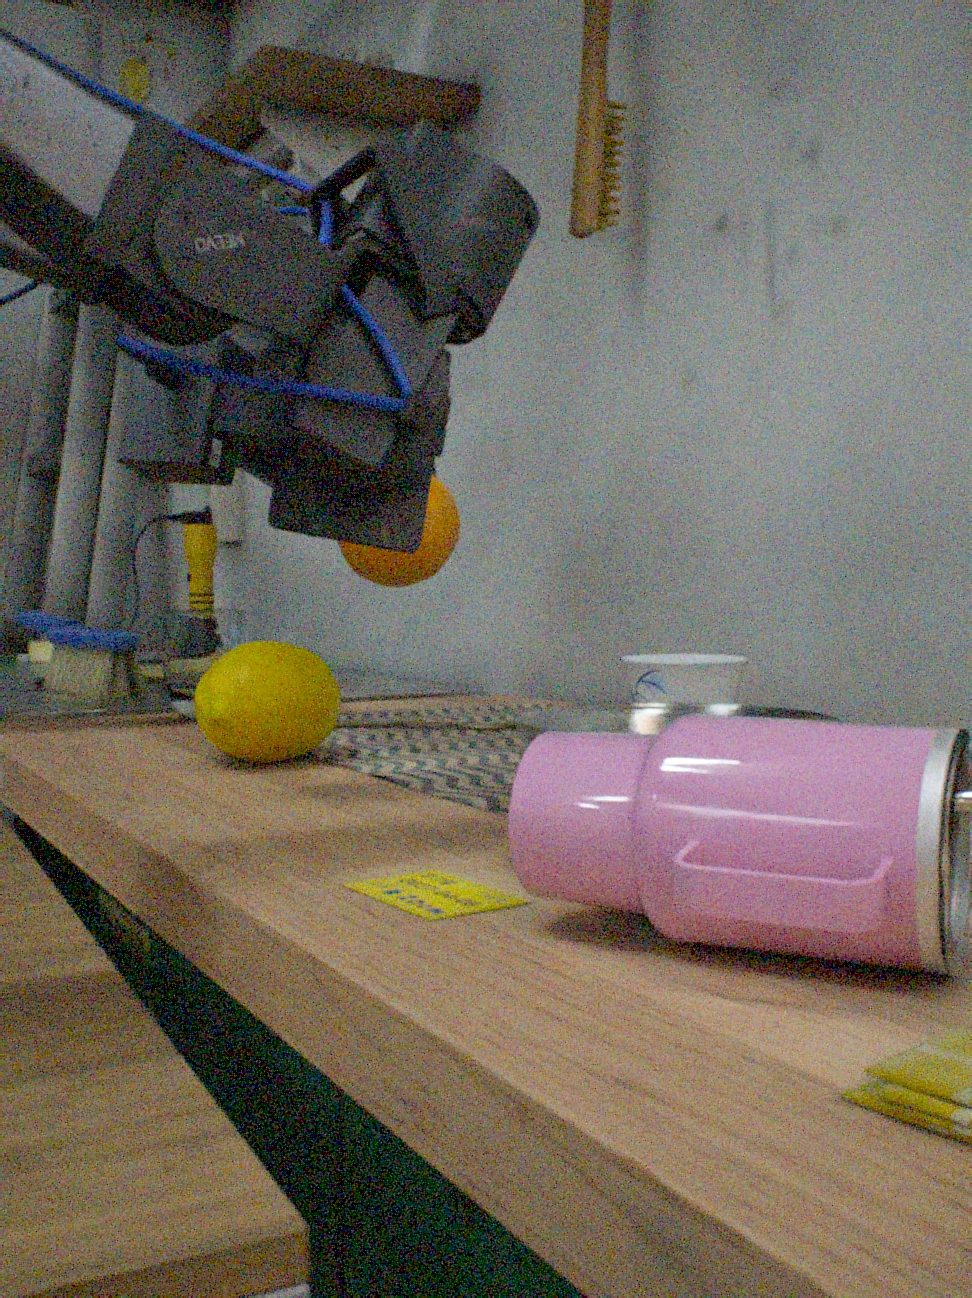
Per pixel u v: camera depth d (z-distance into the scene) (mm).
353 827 588
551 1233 281
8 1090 427
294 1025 410
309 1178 486
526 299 1219
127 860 584
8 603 2446
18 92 464
